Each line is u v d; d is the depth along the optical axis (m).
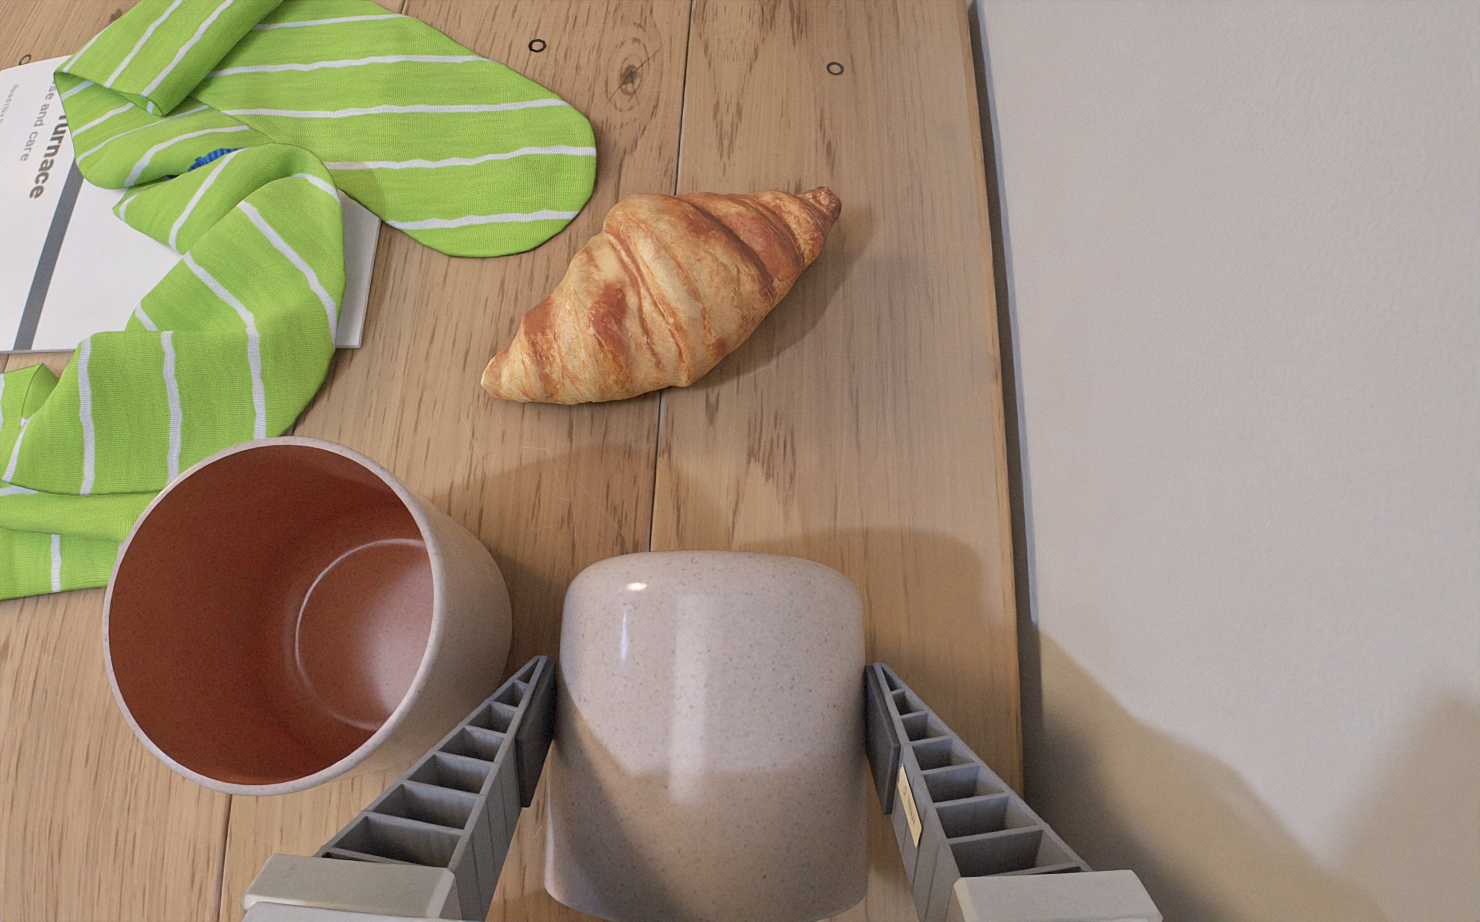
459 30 0.302
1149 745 0.188
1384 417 0.124
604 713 0.163
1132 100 0.211
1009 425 0.291
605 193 0.284
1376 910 0.112
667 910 0.146
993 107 0.321
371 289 0.266
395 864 0.112
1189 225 0.184
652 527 0.251
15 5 0.296
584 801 0.161
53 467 0.219
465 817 0.135
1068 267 0.249
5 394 0.238
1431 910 0.100
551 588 0.241
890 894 0.223
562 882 0.160
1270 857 0.141
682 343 0.238
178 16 0.274
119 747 0.216
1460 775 0.101
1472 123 0.102
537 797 0.224
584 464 0.254
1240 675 0.157
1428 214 0.113
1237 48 0.163
